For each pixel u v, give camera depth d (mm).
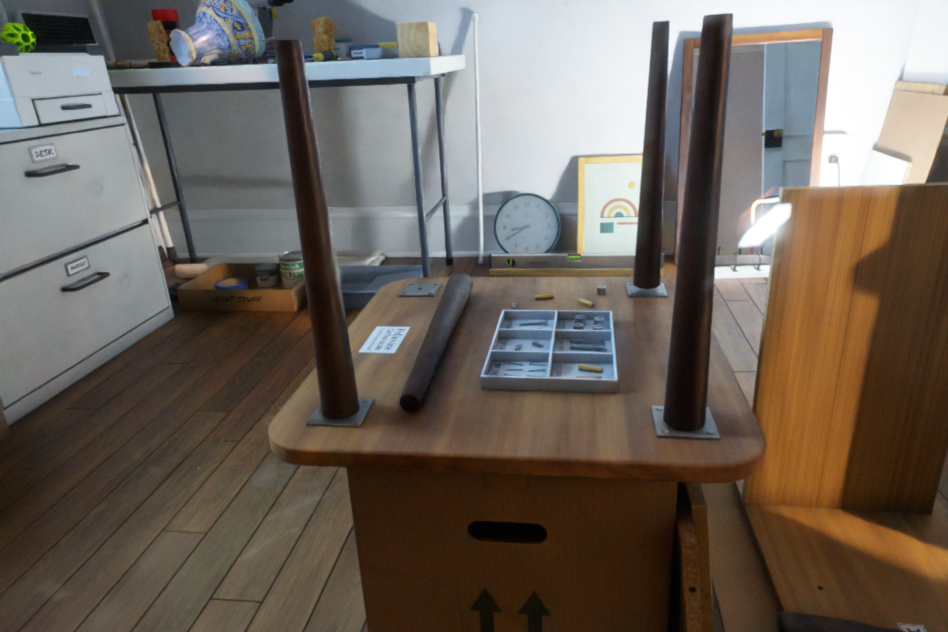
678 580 762
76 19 2326
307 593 1017
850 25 2201
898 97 2180
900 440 1048
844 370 1018
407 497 747
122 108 2617
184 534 1161
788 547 1030
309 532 1146
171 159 2550
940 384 1006
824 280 971
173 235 2807
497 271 2375
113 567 1096
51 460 1406
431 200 2614
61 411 1605
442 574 781
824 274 968
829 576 974
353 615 973
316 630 951
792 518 1091
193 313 2190
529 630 794
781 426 1067
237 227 2752
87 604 1025
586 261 2348
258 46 2056
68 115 1750
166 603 1016
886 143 2220
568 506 721
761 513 1105
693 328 632
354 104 2517
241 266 2444
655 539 721
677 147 2412
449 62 2076
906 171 2052
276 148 2624
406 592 800
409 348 902
